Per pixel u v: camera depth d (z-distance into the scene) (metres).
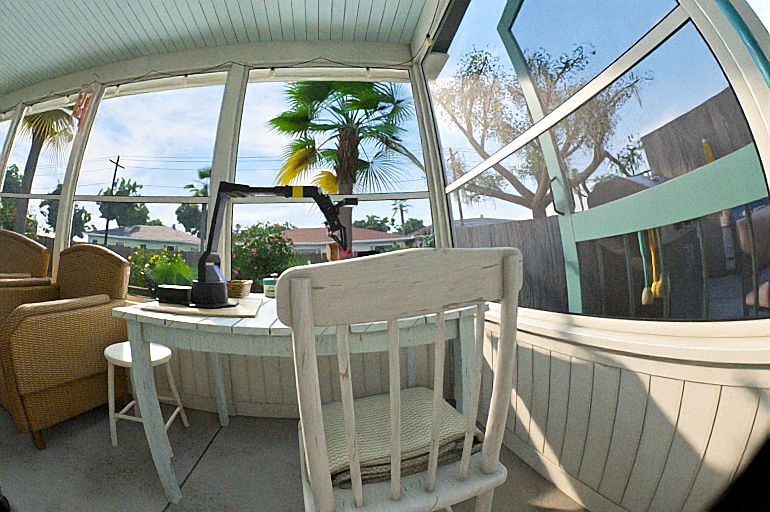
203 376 1.075
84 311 0.739
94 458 0.351
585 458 0.319
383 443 0.366
